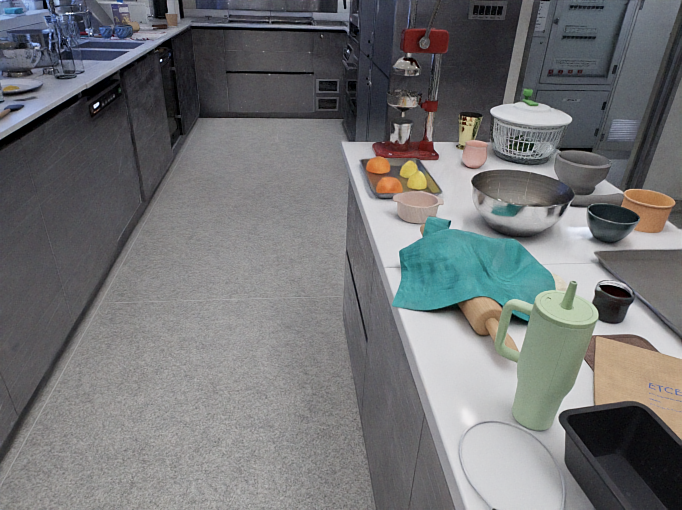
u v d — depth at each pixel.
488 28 2.782
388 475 1.212
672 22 3.983
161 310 2.311
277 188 3.651
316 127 5.115
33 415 1.753
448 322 0.898
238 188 3.626
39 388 1.848
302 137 4.791
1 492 1.495
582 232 1.240
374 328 1.372
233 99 5.214
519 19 2.775
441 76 2.886
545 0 3.808
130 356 2.033
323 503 1.499
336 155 4.354
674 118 3.157
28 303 1.724
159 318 2.258
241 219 3.179
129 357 2.028
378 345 1.314
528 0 2.731
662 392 0.752
